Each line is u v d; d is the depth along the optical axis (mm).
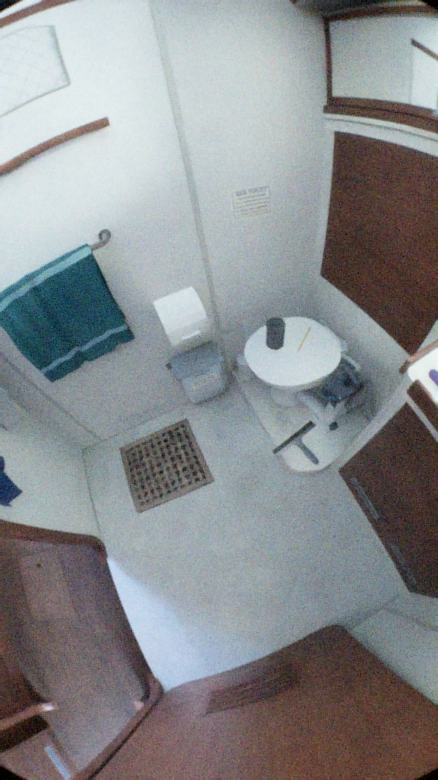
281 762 146
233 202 703
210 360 1102
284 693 417
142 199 594
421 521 576
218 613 869
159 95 369
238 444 1305
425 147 331
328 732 197
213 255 841
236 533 1067
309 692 378
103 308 728
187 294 876
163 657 755
